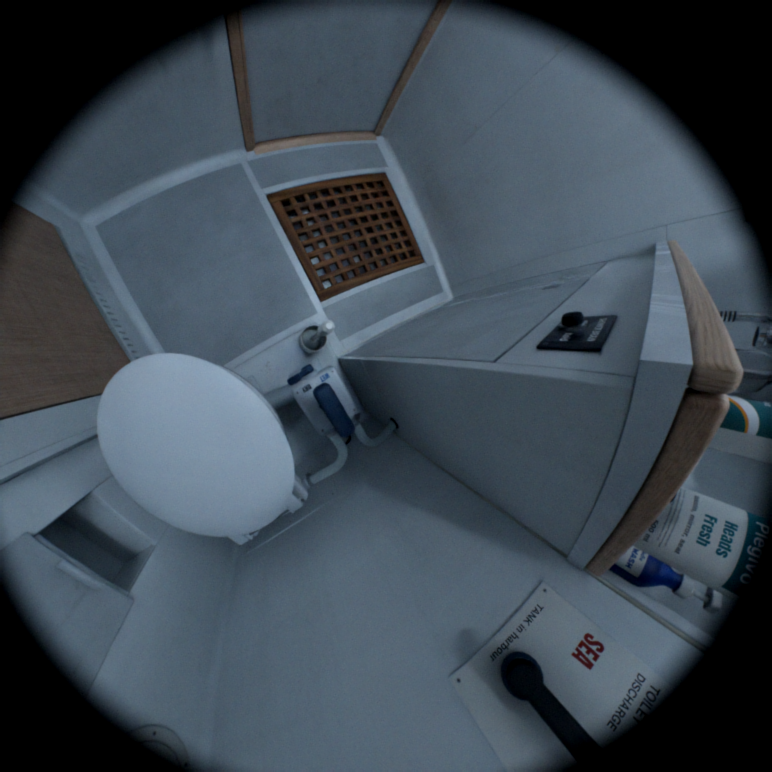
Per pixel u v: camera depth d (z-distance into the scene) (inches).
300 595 11.24
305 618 9.68
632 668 2.67
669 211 7.68
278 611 10.49
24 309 5.70
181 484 10.57
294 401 27.04
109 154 8.44
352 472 21.72
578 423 4.52
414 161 24.35
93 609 4.45
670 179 6.40
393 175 27.42
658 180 7.09
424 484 16.12
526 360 6.02
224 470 11.76
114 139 7.69
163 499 10.13
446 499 13.93
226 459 11.70
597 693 2.70
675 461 2.37
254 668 7.28
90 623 3.98
